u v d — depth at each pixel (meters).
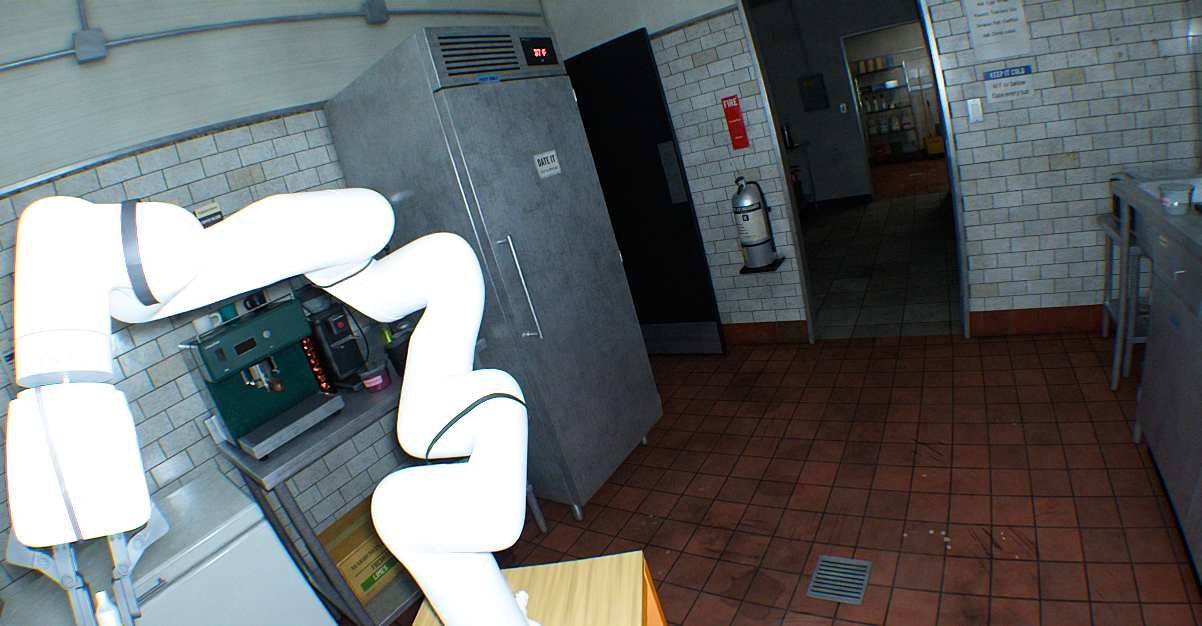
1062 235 2.008
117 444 0.270
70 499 0.233
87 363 0.260
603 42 3.039
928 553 1.395
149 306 0.346
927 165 7.267
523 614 0.609
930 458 1.789
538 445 2.014
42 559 0.214
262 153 1.793
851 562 1.490
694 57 2.772
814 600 1.408
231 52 1.663
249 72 1.730
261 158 1.790
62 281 0.253
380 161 1.895
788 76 5.974
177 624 0.970
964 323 2.460
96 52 1.219
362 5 2.135
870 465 1.892
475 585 0.533
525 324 1.827
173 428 1.482
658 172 3.029
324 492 1.932
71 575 0.225
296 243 0.460
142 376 1.410
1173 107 1.469
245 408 1.431
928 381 2.262
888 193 6.179
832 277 3.983
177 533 1.110
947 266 3.450
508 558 2.025
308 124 1.950
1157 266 1.100
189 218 0.343
